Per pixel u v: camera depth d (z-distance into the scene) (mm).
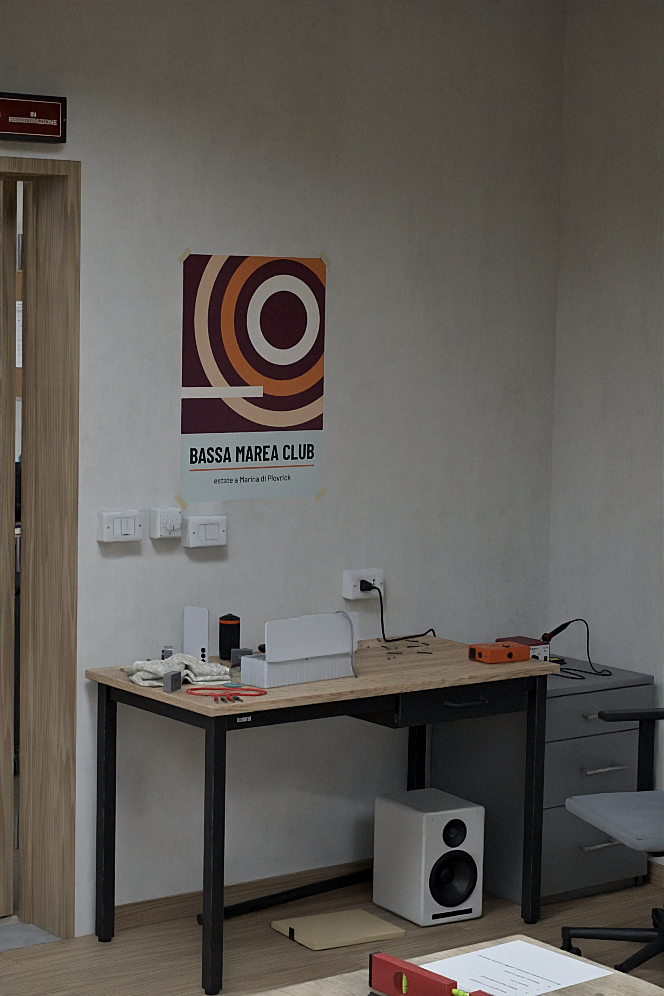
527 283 6686
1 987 5455
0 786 5998
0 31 5493
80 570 5788
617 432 6577
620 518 6583
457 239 6494
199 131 5891
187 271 5909
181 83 5842
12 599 5966
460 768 6469
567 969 3330
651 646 6501
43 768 5903
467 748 6439
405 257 6377
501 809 6326
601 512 6649
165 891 6057
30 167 5582
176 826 6059
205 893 5410
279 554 6193
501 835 6332
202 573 6034
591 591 6700
